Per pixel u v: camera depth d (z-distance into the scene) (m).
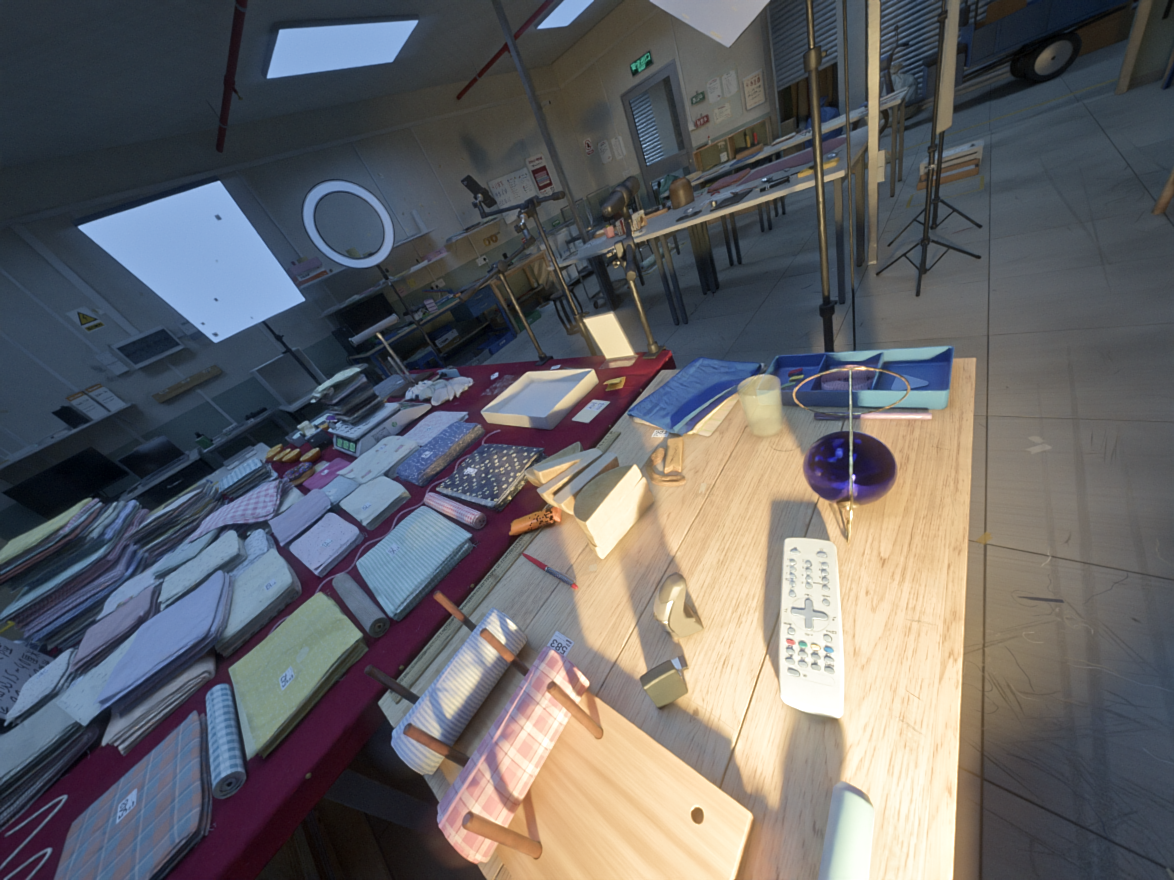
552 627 0.530
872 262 2.702
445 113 4.816
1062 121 3.423
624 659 0.457
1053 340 1.536
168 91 2.706
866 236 3.128
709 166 5.544
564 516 0.704
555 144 6.130
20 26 1.857
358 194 2.104
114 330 3.064
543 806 0.357
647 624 0.479
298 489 1.410
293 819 0.495
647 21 4.960
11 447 2.771
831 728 0.338
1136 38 3.190
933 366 0.628
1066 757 0.736
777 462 0.604
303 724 0.564
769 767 0.334
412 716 0.414
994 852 0.686
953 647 0.348
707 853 0.294
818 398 0.655
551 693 0.326
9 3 1.745
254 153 3.567
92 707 0.685
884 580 0.413
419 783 1.165
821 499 0.521
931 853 0.267
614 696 0.429
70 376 2.930
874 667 0.359
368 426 1.367
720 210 2.453
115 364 3.058
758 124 4.990
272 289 2.040
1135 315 1.475
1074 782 0.710
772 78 4.635
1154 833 0.641
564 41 5.296
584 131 6.303
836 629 0.376
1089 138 2.912
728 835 0.297
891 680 0.347
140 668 0.702
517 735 0.360
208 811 0.510
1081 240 1.972
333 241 4.079
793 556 0.451
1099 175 2.418
